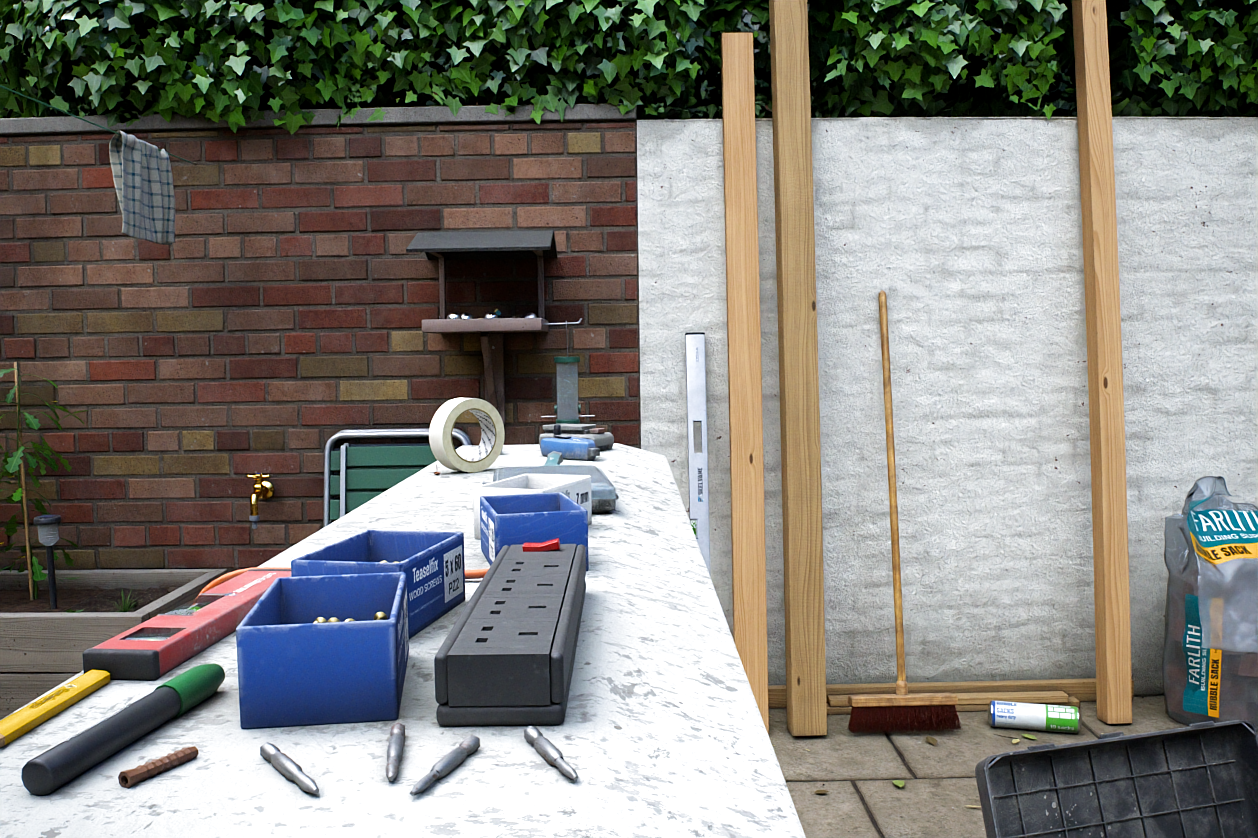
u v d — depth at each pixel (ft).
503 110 10.536
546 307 10.714
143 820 1.320
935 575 10.891
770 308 10.708
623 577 2.783
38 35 10.159
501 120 10.553
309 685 1.657
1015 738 9.816
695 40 10.355
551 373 10.766
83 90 10.343
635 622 2.352
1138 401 10.782
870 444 10.808
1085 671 10.965
